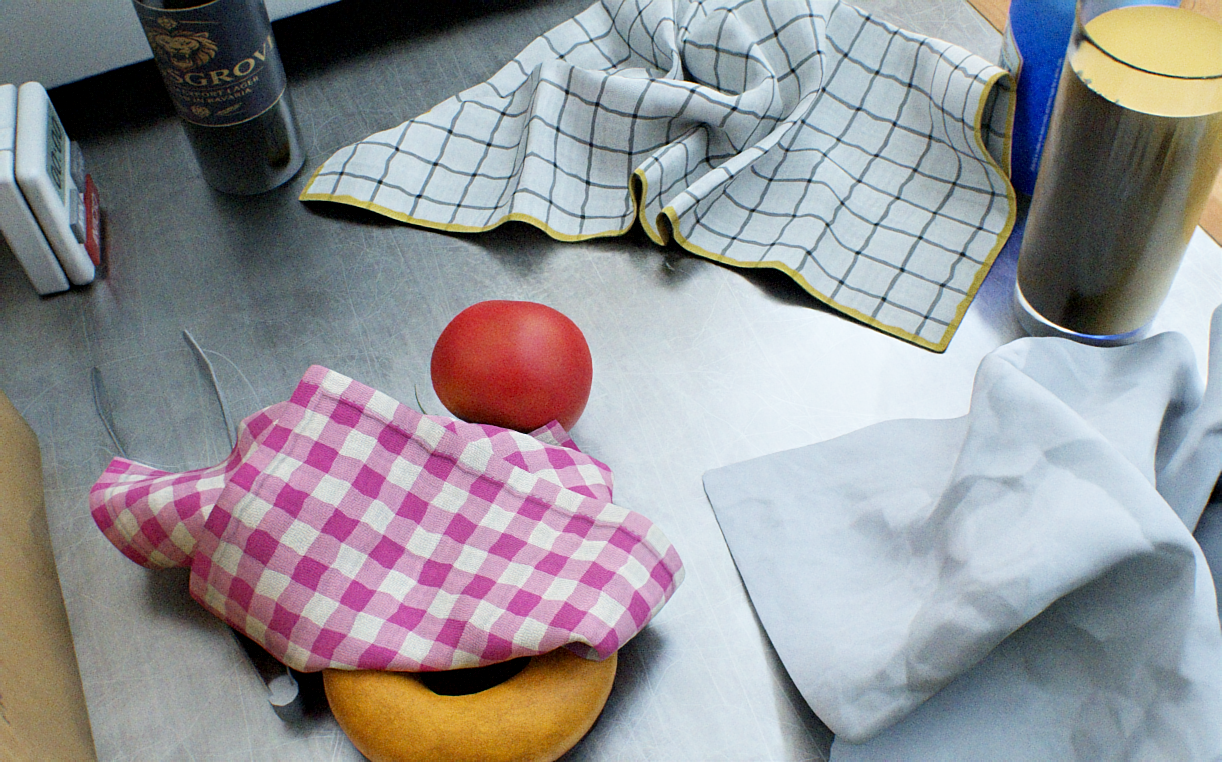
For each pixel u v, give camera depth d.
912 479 0.524
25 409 0.592
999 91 0.598
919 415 0.559
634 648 0.503
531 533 0.490
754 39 0.657
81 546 0.546
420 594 0.481
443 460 0.501
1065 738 0.457
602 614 0.455
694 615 0.509
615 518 0.486
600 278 0.618
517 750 0.450
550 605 0.461
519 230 0.640
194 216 0.660
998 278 0.602
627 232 0.634
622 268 0.620
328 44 0.736
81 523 0.553
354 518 0.484
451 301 0.615
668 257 0.623
